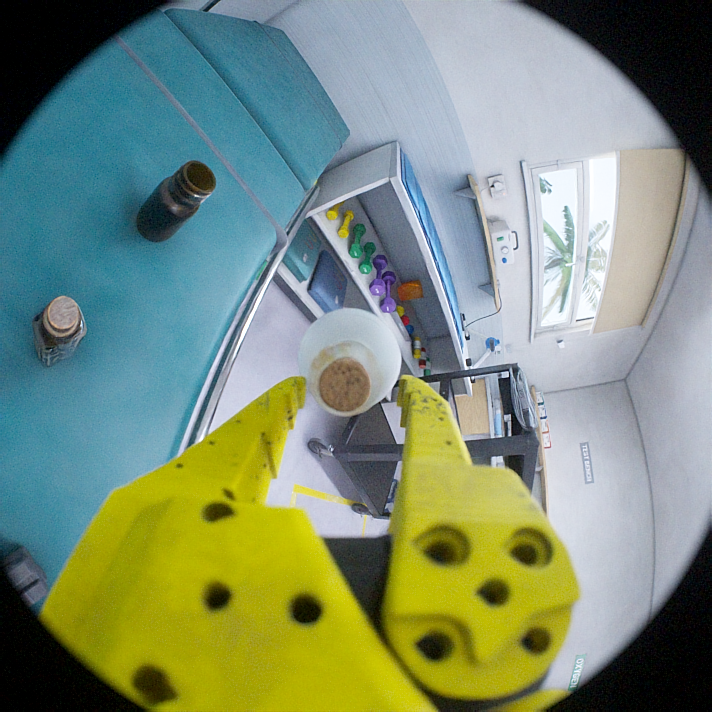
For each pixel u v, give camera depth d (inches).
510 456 57.04
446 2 16.03
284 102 18.59
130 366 7.70
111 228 7.07
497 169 40.58
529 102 27.32
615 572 50.22
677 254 35.50
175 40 7.52
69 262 5.75
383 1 17.91
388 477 66.90
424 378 58.86
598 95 19.75
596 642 37.00
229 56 12.02
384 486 63.93
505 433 48.48
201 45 9.69
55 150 4.34
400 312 57.52
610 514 64.17
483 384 102.14
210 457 1.99
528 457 34.75
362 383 2.58
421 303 76.37
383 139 40.81
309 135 22.03
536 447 33.21
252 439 2.28
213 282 11.42
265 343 47.11
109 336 7.09
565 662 38.72
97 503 5.66
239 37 12.78
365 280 47.84
